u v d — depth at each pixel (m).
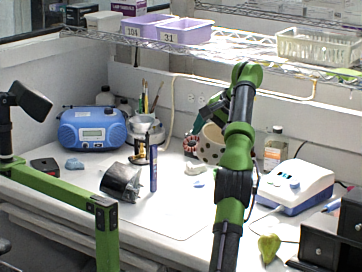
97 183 2.115
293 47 1.972
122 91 2.592
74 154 2.346
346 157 2.127
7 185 2.094
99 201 1.206
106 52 2.643
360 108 2.520
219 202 1.274
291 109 2.186
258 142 2.308
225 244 1.234
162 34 2.119
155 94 2.501
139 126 2.219
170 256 1.754
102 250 1.225
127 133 2.428
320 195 1.981
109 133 2.324
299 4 2.669
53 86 2.445
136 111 2.455
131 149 2.401
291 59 1.988
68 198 1.252
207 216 1.917
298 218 1.917
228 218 1.250
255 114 2.271
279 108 2.211
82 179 2.141
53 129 2.491
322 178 1.967
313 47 1.935
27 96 1.307
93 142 2.335
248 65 1.482
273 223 1.887
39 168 2.140
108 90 2.556
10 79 2.269
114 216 1.208
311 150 2.195
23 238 2.476
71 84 2.520
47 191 1.288
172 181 2.147
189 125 2.462
